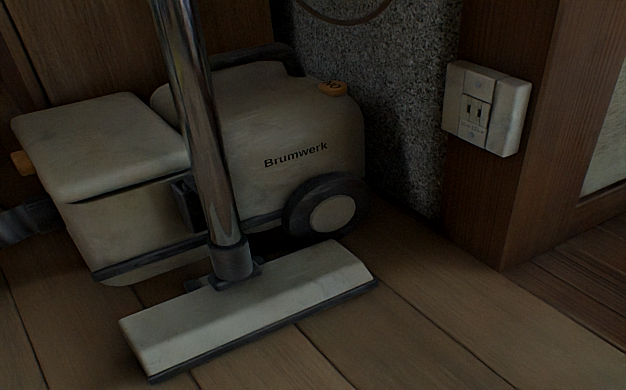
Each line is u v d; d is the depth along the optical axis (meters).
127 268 0.574
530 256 0.649
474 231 0.639
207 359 0.538
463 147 0.590
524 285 0.616
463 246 0.669
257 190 0.606
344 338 0.564
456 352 0.543
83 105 0.640
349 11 0.668
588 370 0.519
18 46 0.623
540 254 0.659
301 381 0.523
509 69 0.495
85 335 0.582
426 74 0.607
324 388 0.515
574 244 0.671
